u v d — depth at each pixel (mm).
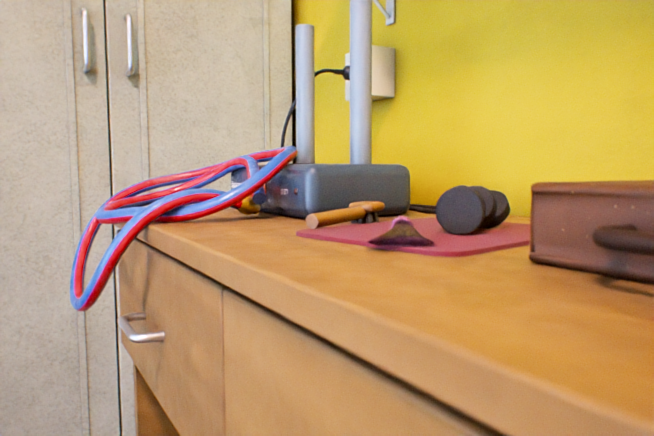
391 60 894
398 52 891
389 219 631
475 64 746
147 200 791
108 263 571
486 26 726
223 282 376
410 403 209
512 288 264
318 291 260
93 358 1022
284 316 294
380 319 215
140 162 1036
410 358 198
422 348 192
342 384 253
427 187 844
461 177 779
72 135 972
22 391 967
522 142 684
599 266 293
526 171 680
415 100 859
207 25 1079
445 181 809
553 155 645
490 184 733
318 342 274
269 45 1147
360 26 666
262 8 1133
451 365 180
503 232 467
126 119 1018
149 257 609
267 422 334
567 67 624
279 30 1156
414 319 210
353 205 581
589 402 137
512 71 692
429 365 189
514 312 220
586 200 298
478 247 378
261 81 1145
